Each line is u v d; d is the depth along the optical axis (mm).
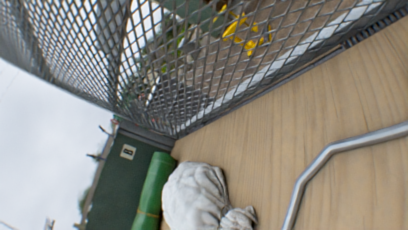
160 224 642
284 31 1367
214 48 3175
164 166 693
